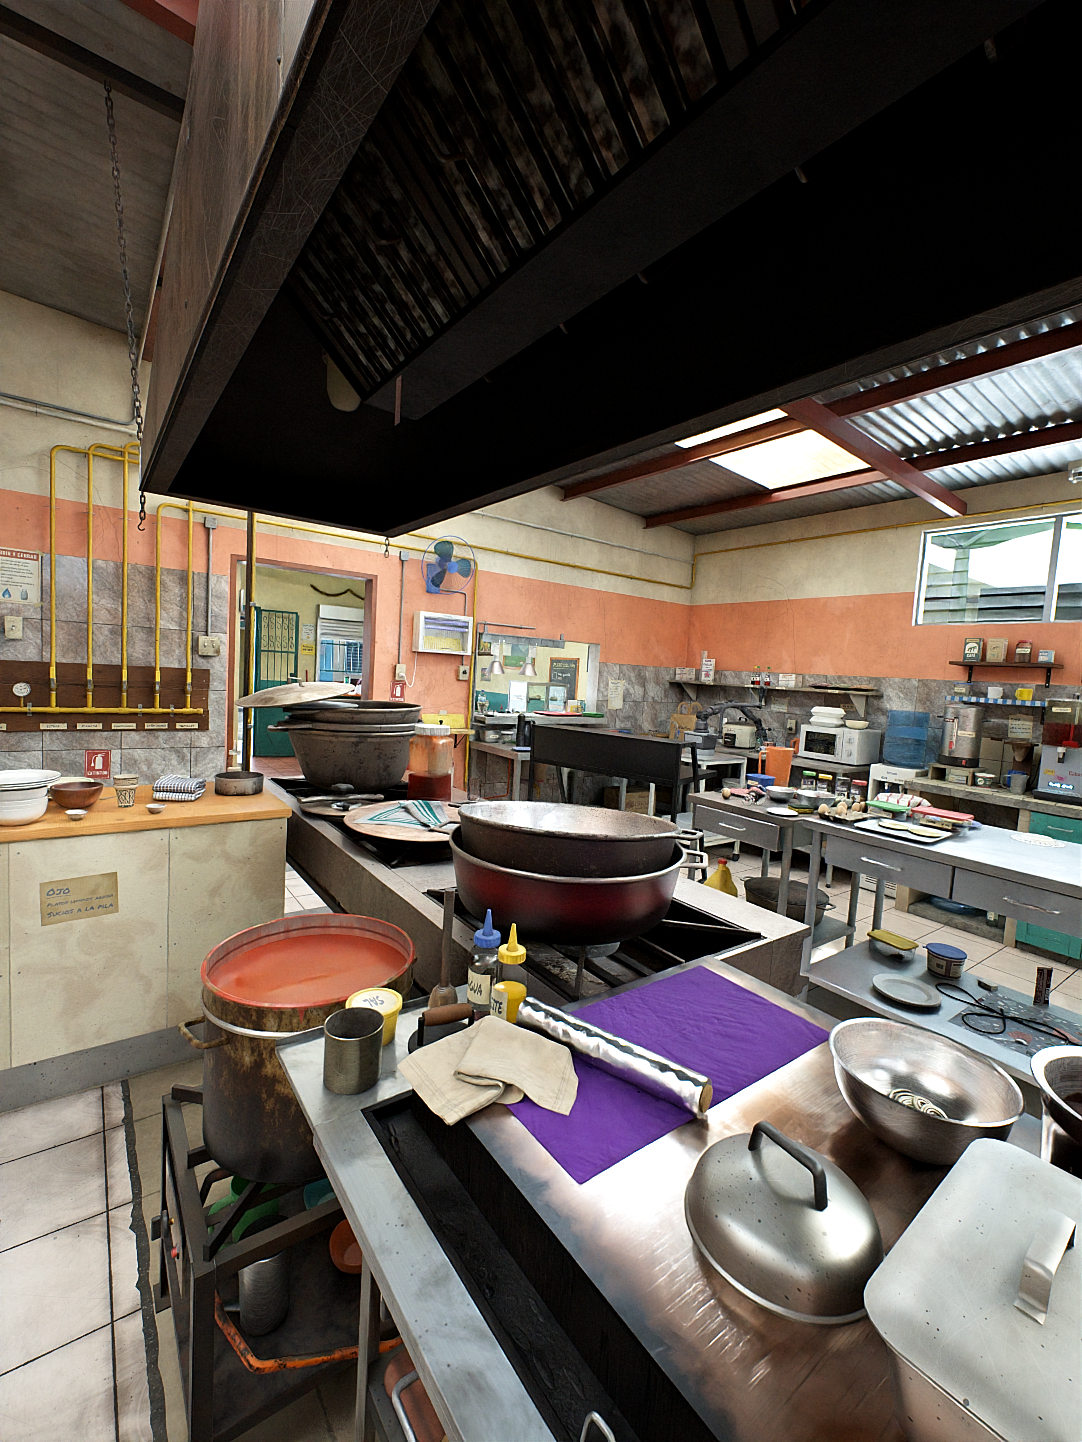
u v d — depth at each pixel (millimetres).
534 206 757
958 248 783
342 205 944
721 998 1120
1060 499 3955
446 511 1808
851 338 892
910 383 3069
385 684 4500
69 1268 1459
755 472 4494
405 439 1878
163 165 2209
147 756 3668
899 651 4733
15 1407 1189
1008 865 2137
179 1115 1333
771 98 552
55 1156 1773
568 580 5396
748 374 1030
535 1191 682
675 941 1764
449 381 1140
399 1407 669
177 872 2130
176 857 2124
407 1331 598
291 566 4037
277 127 526
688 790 5566
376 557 4366
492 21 642
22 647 3282
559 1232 634
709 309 1094
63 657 3388
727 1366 520
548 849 1336
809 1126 809
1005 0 463
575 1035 912
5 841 1845
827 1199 615
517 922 1353
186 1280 1290
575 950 1523
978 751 4039
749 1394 500
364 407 1721
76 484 3347
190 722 3772
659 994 1121
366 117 511
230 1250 1040
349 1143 817
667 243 743
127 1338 1319
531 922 1340
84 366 3317
